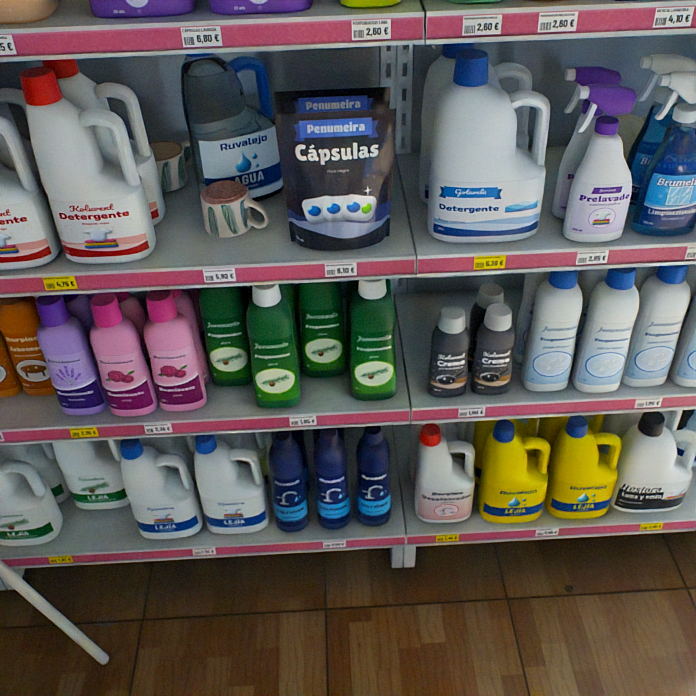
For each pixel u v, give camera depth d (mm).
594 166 1198
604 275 1428
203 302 1421
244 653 1782
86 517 1835
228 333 1467
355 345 1429
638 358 1478
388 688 1710
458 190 1222
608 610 1843
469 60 1113
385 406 1506
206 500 1706
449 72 1231
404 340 1660
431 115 1275
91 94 1212
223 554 1786
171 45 1026
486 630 1811
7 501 1674
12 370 1522
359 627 1825
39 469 1776
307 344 1513
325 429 1634
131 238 1242
